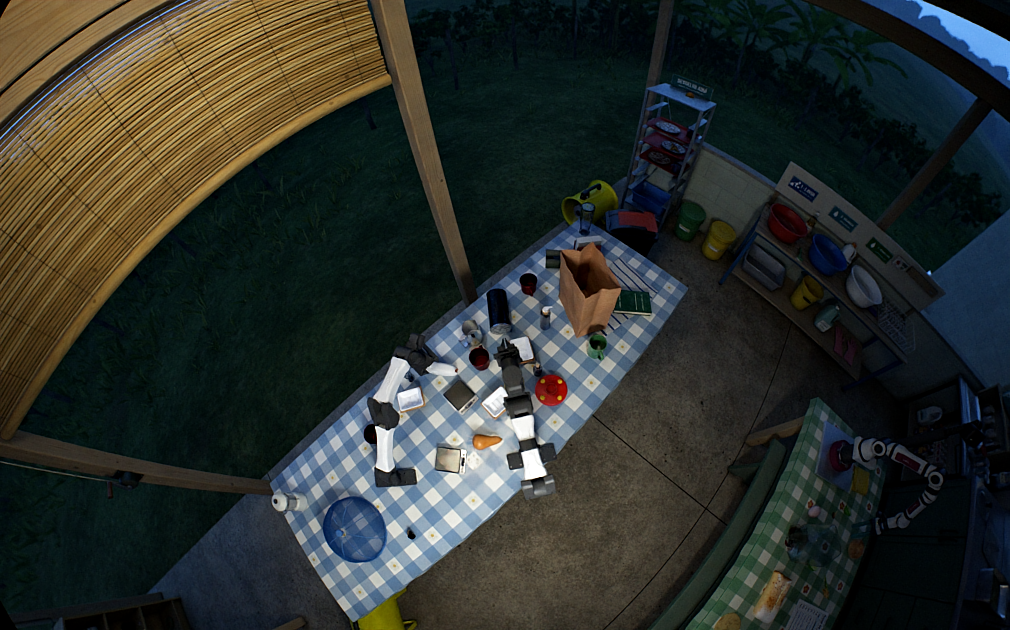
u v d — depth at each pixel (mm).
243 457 1713
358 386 2068
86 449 386
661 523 1506
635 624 1147
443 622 1197
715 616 685
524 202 3102
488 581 1367
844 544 701
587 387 1286
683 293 1523
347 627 1099
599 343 1366
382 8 599
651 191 2875
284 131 665
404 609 1228
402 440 1177
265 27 420
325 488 1038
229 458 1689
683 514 1518
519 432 797
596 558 1426
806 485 916
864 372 1837
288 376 2131
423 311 2436
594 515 1580
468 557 1453
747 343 2128
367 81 777
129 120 275
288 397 2030
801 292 1906
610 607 1234
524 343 1383
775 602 628
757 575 747
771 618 594
